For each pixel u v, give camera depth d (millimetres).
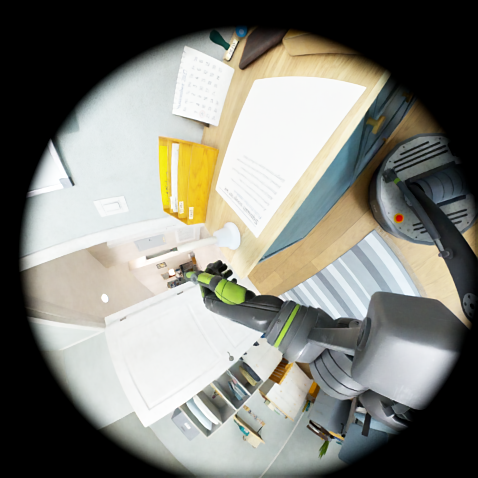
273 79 57
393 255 390
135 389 328
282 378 1085
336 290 761
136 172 202
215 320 1107
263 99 85
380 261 463
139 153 168
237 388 998
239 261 295
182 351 752
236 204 227
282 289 1250
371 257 506
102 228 215
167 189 287
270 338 84
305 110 67
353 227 556
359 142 116
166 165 224
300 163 108
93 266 976
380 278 477
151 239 1900
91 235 184
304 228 468
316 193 213
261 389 1130
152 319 802
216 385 980
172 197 292
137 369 447
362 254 550
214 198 291
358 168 241
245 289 118
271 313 94
